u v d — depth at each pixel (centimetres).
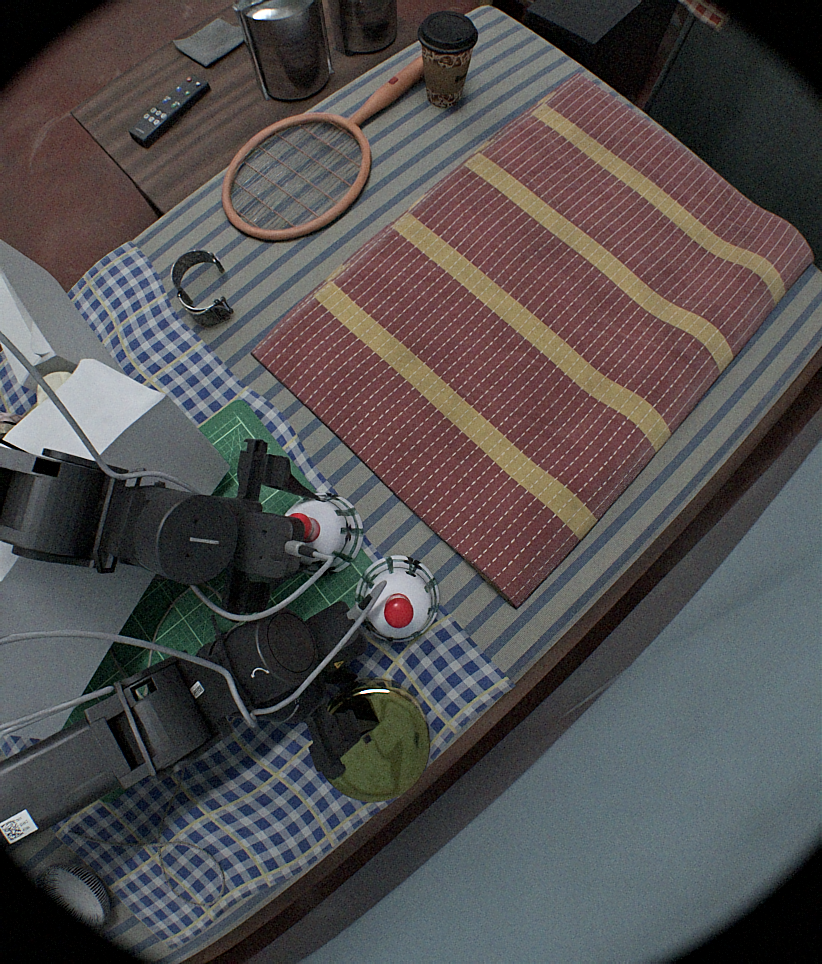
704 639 45.4
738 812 26.4
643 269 64.5
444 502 59.0
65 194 127.4
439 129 69.5
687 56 73.4
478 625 57.0
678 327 61.0
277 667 34.7
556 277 64.2
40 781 26.3
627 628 61.0
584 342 62.6
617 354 61.9
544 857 36.7
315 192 67.5
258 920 57.1
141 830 52.5
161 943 49.6
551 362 62.1
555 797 42.8
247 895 51.2
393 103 70.5
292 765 54.1
